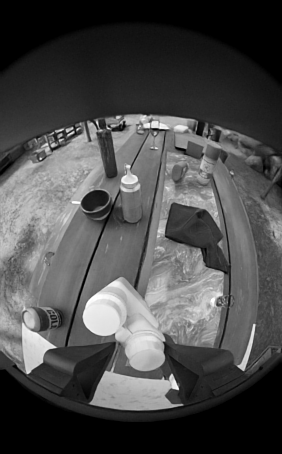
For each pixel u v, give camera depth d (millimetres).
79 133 3593
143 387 132
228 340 173
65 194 1623
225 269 293
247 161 2137
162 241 375
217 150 358
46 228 1310
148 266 335
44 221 1374
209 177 474
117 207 456
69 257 354
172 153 690
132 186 292
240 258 317
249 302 226
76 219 435
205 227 370
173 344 67
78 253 362
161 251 357
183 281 304
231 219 406
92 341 214
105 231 403
